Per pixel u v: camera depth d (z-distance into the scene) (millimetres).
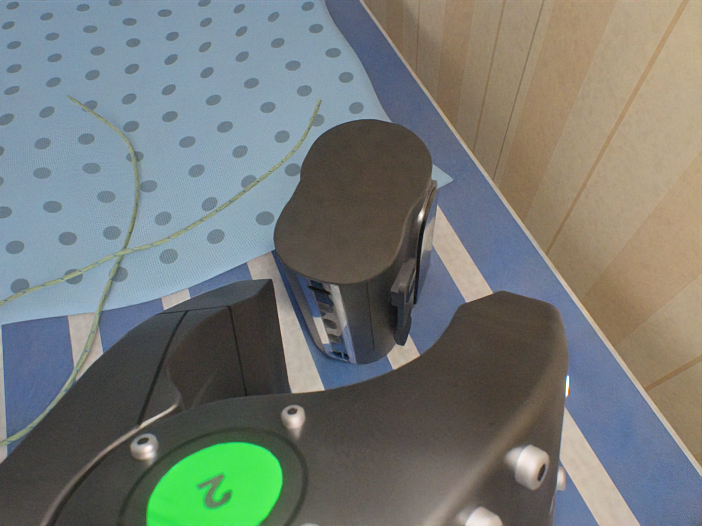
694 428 272
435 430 75
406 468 69
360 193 179
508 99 322
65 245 290
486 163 385
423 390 84
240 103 338
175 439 78
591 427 222
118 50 375
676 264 238
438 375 88
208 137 324
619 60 224
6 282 279
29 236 295
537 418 79
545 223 336
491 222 278
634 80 221
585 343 240
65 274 279
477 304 124
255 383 142
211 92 345
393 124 195
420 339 247
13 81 365
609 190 263
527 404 80
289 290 266
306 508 64
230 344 129
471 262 266
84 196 307
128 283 273
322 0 386
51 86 360
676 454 214
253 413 82
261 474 69
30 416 243
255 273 273
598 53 234
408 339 248
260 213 290
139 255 282
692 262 229
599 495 208
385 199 177
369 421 78
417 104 327
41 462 76
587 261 307
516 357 94
